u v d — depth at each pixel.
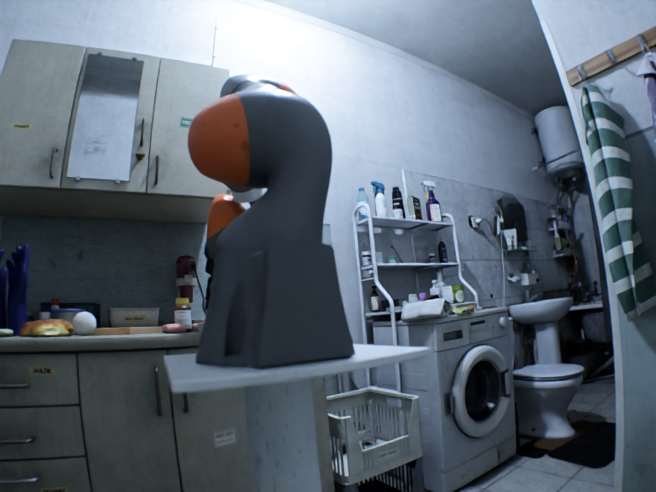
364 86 2.390
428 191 2.301
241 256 0.494
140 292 1.445
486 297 2.604
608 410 2.044
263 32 2.044
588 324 3.054
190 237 1.607
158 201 1.281
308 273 0.455
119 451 0.818
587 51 1.130
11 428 0.685
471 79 3.059
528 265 2.923
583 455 1.504
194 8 1.825
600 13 1.061
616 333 1.061
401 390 1.706
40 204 1.136
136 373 0.892
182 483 0.881
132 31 1.610
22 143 0.976
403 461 1.319
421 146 2.562
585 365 2.953
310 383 0.533
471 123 3.000
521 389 1.993
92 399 0.815
